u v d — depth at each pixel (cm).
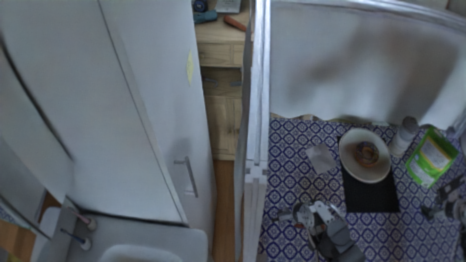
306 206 72.0
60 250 83.9
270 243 96.0
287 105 120.4
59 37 41.4
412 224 94.8
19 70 47.5
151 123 56.3
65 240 87.3
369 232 95.2
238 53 131.5
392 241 92.3
